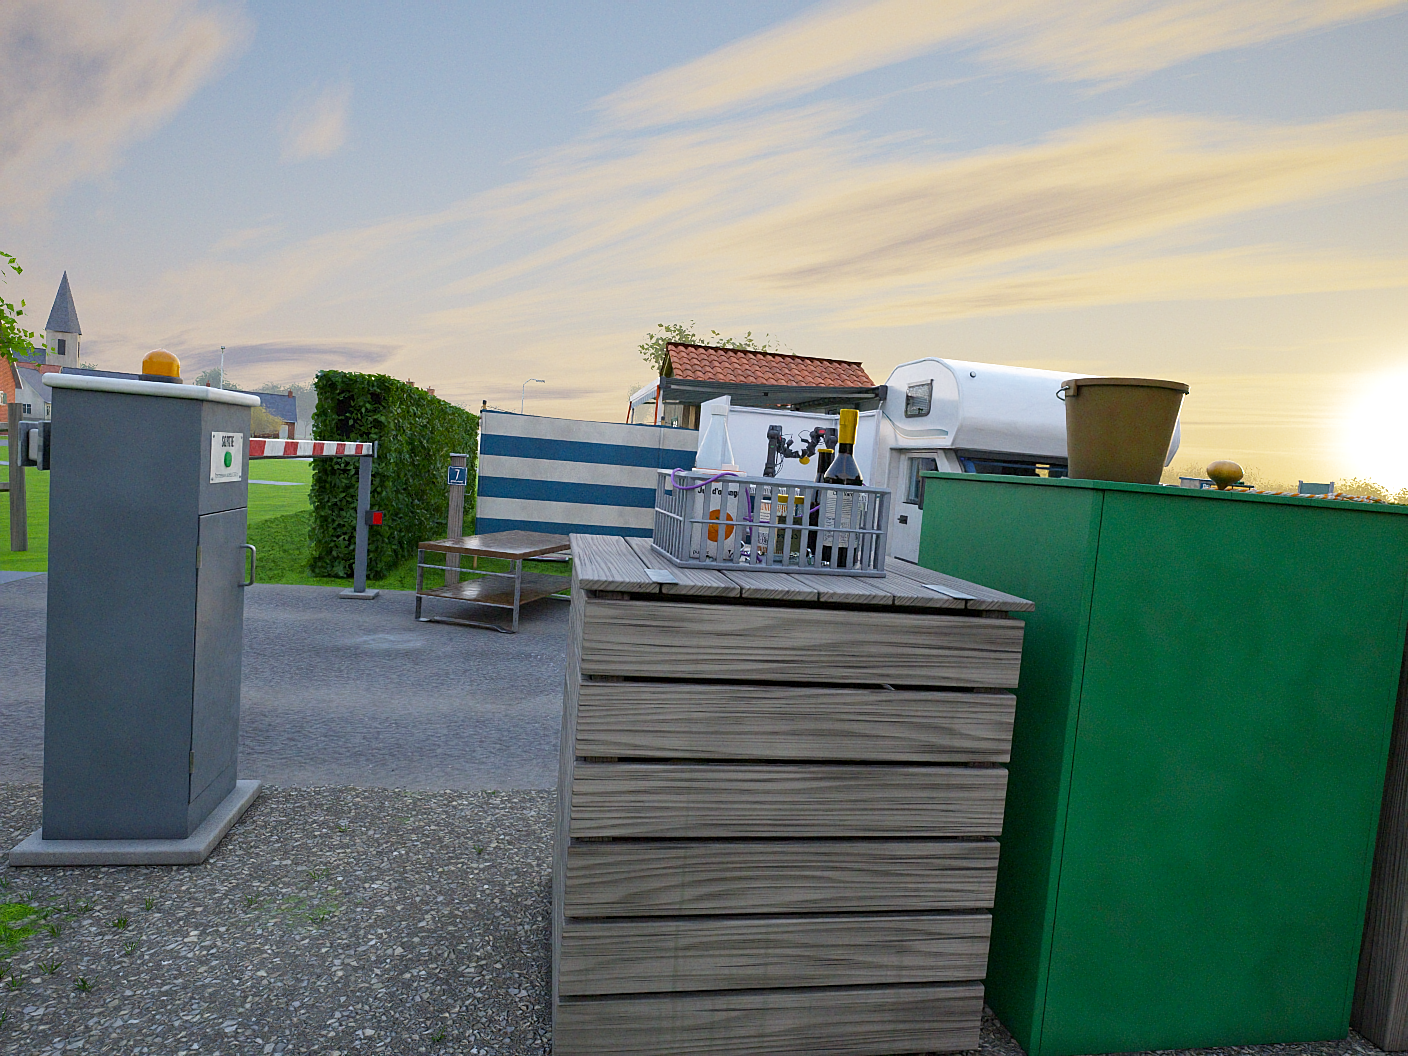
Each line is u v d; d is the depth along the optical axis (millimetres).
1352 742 1578
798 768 1382
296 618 4568
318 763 2593
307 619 4565
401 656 3948
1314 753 1565
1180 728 1507
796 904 1402
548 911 1865
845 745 1393
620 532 7104
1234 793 1541
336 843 2097
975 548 1817
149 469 1890
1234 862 1554
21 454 1861
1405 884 1591
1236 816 1546
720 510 1510
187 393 1877
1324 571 1533
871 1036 1449
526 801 2438
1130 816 1505
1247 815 1550
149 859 1917
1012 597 1466
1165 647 1487
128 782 1940
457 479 5876
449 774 2590
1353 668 1564
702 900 1371
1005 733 1444
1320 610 1539
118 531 1890
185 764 1959
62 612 1884
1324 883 1596
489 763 2706
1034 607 1428
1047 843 1499
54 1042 1360
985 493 1790
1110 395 1484
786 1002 1415
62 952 1588
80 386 1839
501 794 2473
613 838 1361
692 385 9507
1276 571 1515
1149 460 1491
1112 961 1525
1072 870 1493
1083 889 1500
